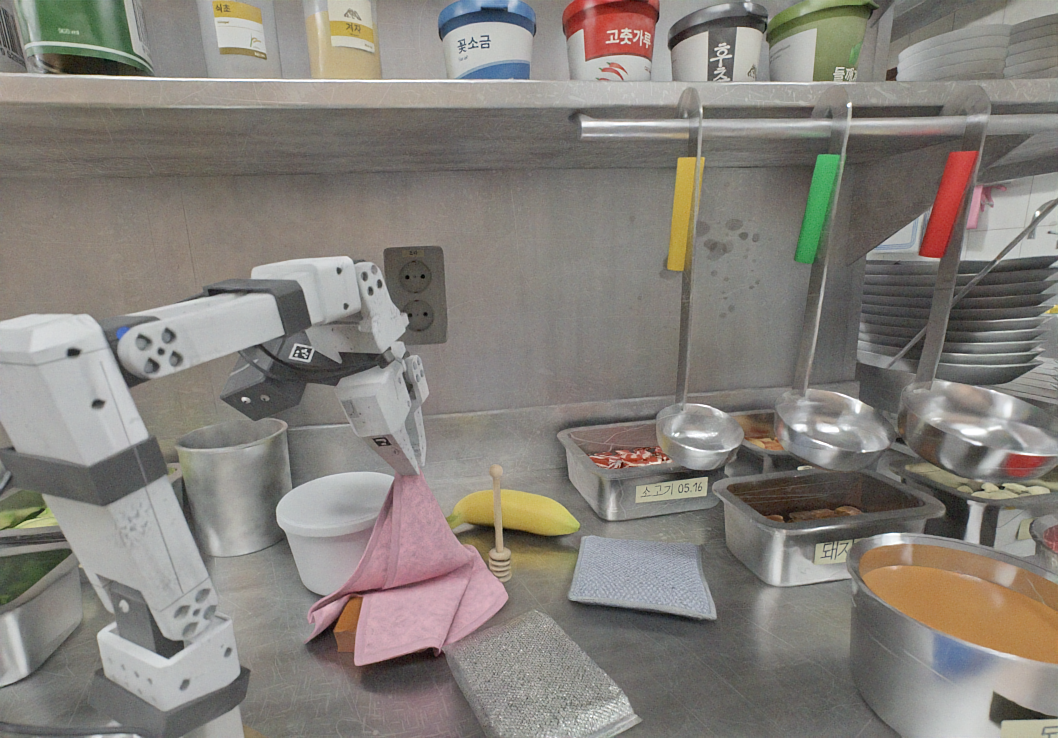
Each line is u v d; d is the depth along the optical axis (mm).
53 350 176
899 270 774
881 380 771
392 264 622
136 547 203
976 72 729
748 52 486
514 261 679
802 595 434
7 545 476
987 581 343
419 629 380
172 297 623
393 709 339
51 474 197
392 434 352
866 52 696
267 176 615
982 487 541
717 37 481
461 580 454
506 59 456
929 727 287
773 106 419
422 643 368
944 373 735
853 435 428
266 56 444
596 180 675
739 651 376
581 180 672
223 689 237
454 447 699
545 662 345
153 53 573
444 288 637
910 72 775
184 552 220
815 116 400
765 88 414
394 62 612
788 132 382
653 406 732
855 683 335
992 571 340
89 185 589
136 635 229
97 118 373
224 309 232
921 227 2997
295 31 590
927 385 445
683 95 373
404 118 405
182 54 578
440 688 354
